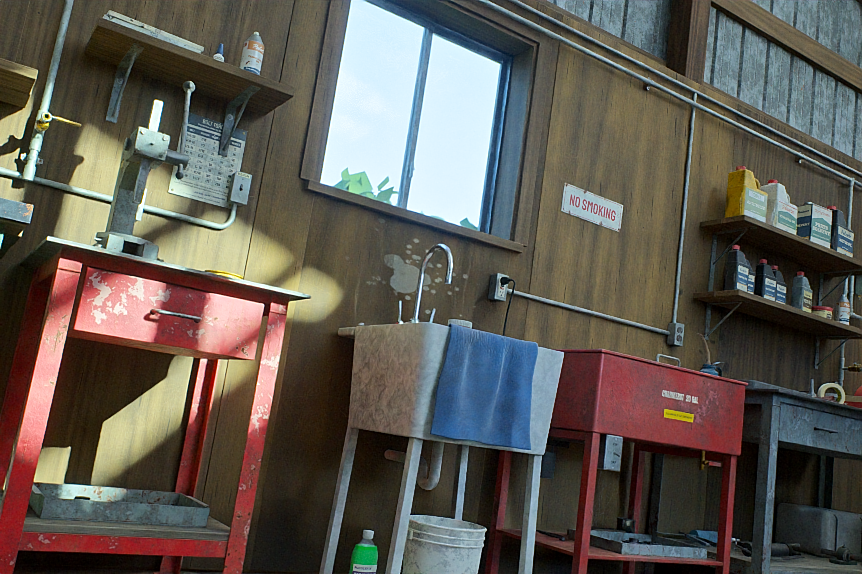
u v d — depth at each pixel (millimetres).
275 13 2847
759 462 3224
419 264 3094
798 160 4429
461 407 2388
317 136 2883
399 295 3037
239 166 2730
